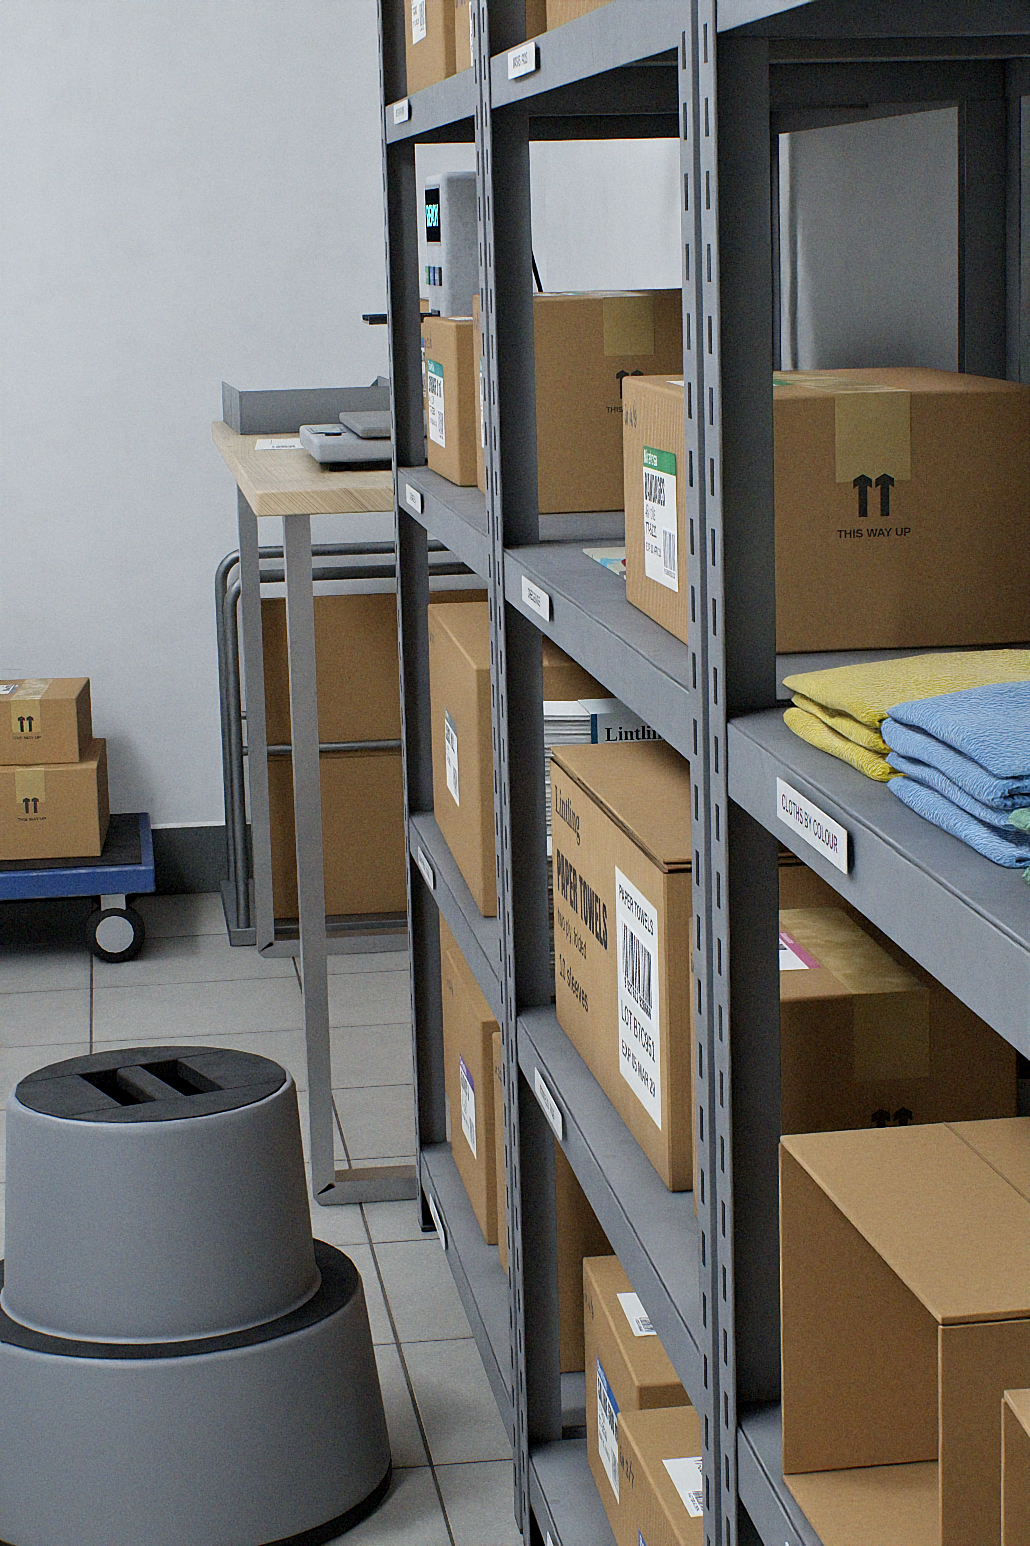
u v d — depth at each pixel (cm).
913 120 292.1
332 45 525.1
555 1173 282.6
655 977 212.0
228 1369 267.2
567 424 281.4
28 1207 273.2
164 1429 266.0
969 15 161.5
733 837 167.8
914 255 294.3
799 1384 161.2
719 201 161.6
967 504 186.6
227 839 541.0
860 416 184.8
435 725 340.4
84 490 532.5
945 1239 141.7
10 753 499.0
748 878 168.4
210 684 541.4
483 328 256.8
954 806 131.5
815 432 184.7
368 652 499.4
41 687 510.3
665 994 208.8
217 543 537.3
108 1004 469.3
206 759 543.7
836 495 185.5
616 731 280.4
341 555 535.5
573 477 282.3
